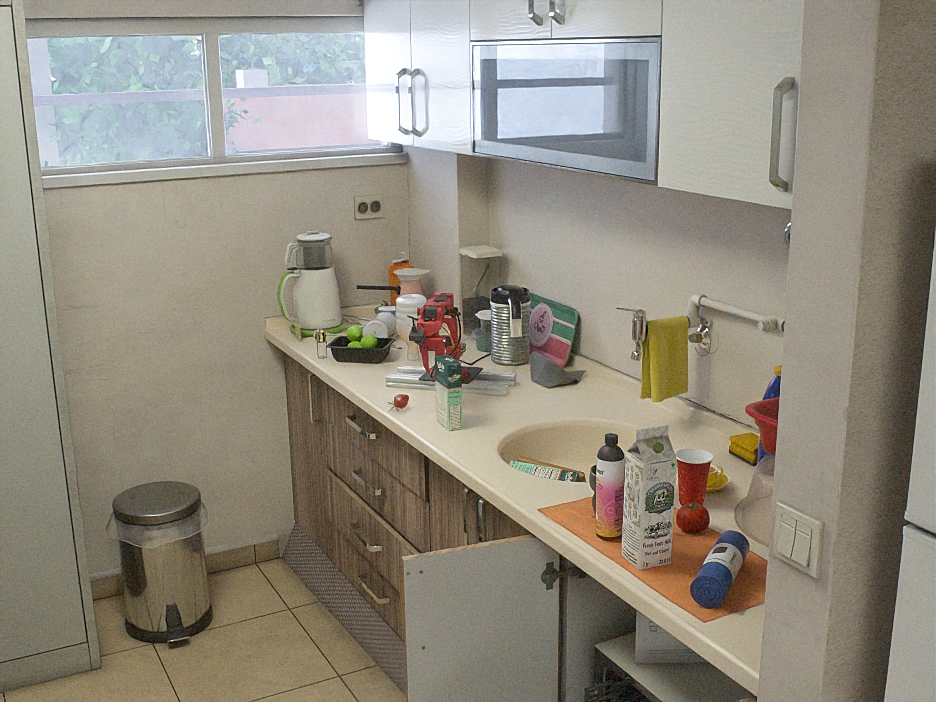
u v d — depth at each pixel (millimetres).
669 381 2646
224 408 3722
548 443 2760
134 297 3486
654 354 2606
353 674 3200
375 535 3149
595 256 3071
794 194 1374
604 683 2250
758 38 2007
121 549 3345
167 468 3673
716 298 2628
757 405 2227
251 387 3752
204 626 3456
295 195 3666
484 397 2950
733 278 2563
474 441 2620
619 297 2993
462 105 3089
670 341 2631
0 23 2708
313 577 3696
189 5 3355
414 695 2191
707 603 1819
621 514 2071
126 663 3265
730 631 1748
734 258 2550
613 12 2394
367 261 3851
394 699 3073
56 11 3177
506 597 2208
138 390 3563
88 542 3600
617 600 2338
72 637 3175
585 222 3092
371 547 3106
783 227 2391
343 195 3749
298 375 3652
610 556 2014
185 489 3438
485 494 2355
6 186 2806
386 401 2927
